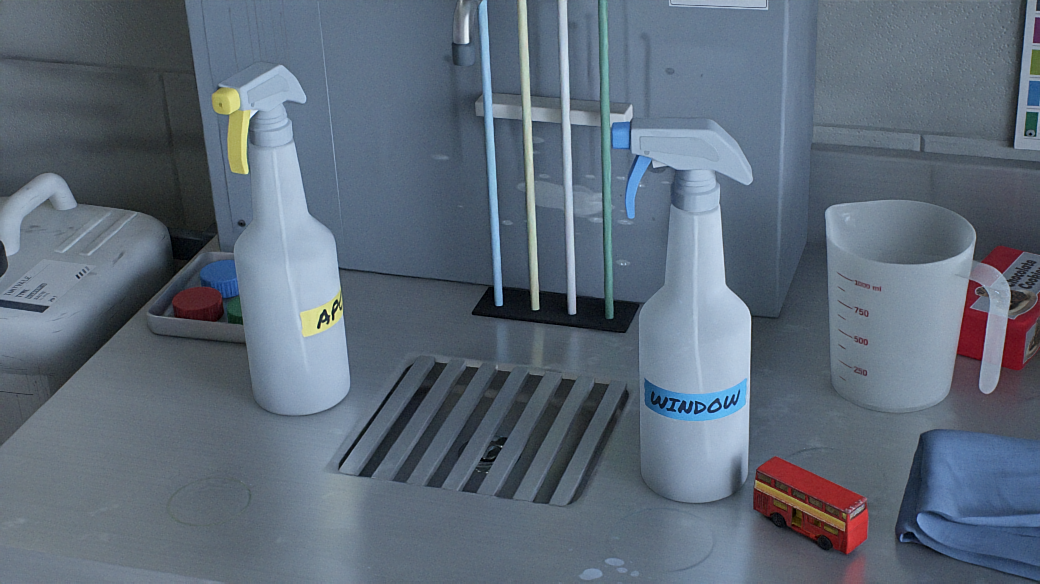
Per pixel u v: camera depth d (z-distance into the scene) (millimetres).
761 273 1589
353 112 1641
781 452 1420
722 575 1284
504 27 1551
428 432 1524
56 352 1719
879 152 1682
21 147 2016
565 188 1565
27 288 1740
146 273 1824
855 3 1632
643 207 1594
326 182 1687
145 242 1834
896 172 1675
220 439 1474
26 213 1823
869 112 1679
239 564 1321
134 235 1839
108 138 1971
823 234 1730
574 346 1583
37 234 1847
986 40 1611
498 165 1620
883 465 1398
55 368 1729
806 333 1585
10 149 2022
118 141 1969
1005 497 1324
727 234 1581
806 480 1309
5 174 2042
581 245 1634
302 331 1457
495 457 1482
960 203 1671
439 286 1694
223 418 1502
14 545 1356
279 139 1401
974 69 1628
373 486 1403
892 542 1310
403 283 1703
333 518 1367
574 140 1583
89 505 1398
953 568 1280
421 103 1614
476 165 1628
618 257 1628
